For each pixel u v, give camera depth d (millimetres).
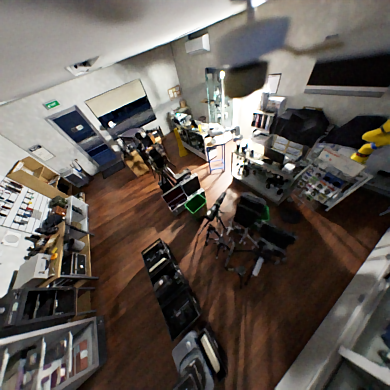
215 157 3875
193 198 2506
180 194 2915
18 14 180
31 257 2042
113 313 2026
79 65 1607
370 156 1640
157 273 2015
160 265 2068
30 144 3542
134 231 2900
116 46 794
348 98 1833
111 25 374
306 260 1870
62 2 190
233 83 460
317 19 1666
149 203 3334
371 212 2049
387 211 1887
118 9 286
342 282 1649
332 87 1835
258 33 336
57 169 4188
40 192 3084
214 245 2303
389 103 1599
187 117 3766
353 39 345
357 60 1553
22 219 2362
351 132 1824
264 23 336
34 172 3261
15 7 165
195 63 3680
